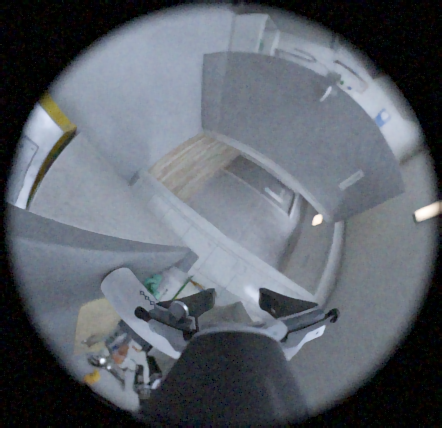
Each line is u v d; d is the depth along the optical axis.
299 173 0.760
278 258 1.907
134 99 0.205
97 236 0.063
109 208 0.131
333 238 0.700
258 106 0.471
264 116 0.528
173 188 1.399
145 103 0.291
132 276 0.100
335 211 0.678
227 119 0.725
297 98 0.250
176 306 0.055
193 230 0.622
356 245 0.517
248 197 2.221
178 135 0.808
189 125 0.802
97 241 0.059
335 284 0.561
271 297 0.086
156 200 0.654
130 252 0.110
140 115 0.344
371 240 0.317
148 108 0.344
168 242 0.343
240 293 0.536
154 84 0.199
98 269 0.054
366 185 0.254
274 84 0.241
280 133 0.581
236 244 0.614
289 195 2.480
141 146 0.564
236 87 0.379
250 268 0.586
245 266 0.579
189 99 0.511
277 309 0.070
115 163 0.445
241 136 0.834
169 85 0.275
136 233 0.177
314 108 0.234
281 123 0.500
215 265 0.576
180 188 1.557
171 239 0.425
